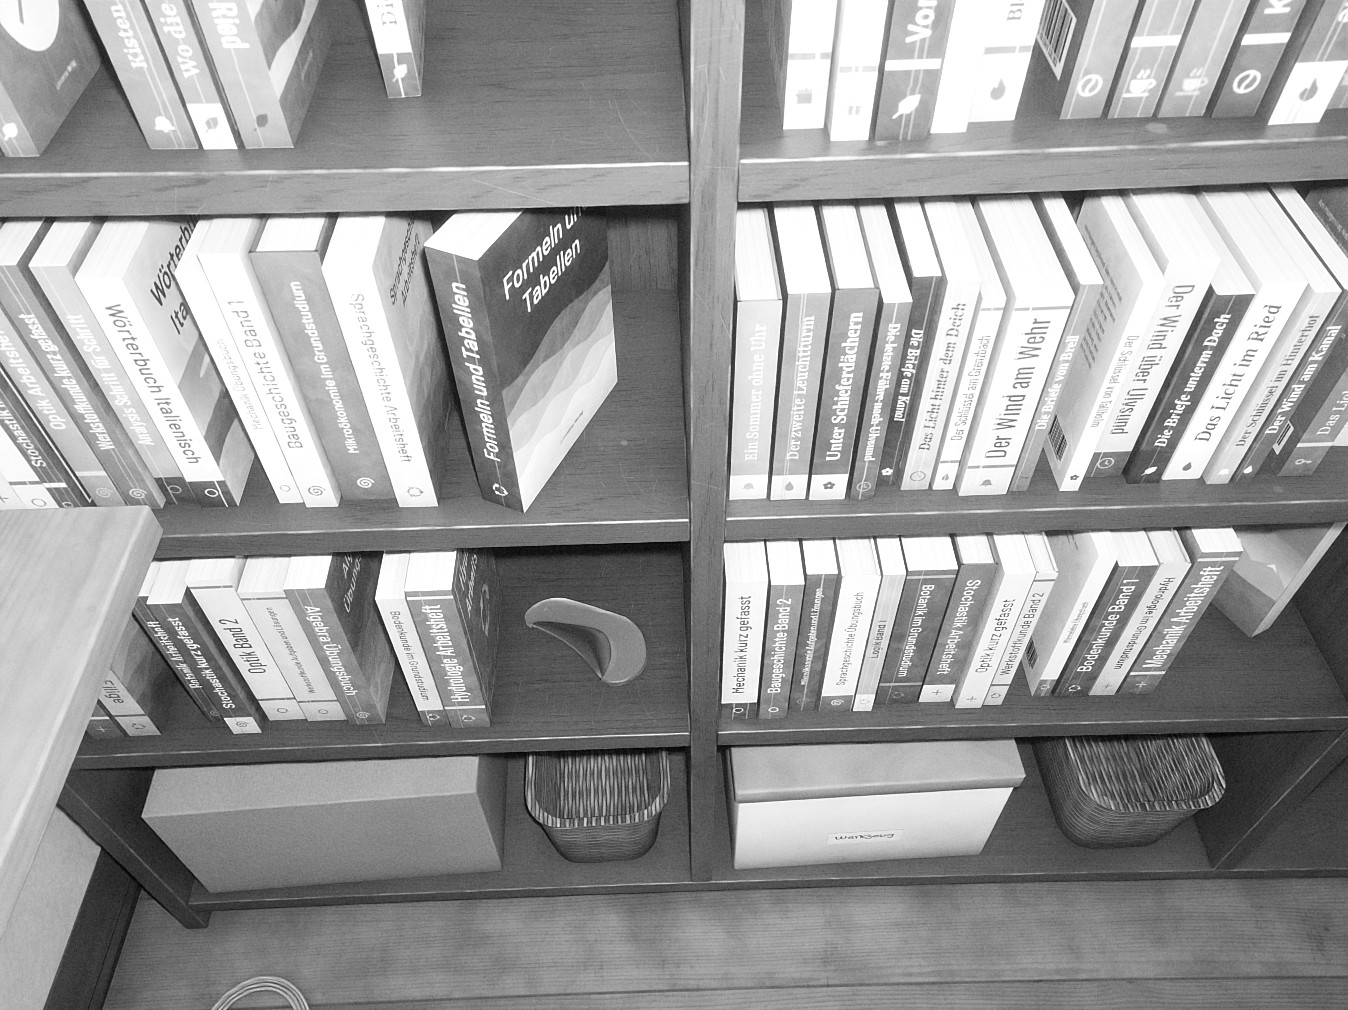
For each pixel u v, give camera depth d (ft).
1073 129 1.878
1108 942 4.359
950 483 2.601
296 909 4.493
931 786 3.808
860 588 2.906
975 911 4.444
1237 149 1.850
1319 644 3.556
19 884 1.817
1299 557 3.282
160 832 3.848
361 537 2.579
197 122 1.835
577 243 2.402
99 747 3.378
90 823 3.668
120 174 1.828
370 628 3.284
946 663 3.264
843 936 4.382
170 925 4.462
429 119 1.937
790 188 1.877
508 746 3.398
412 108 1.964
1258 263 2.224
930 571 2.893
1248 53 1.807
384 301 2.152
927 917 4.429
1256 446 2.523
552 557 3.857
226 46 1.739
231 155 1.861
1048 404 2.388
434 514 2.589
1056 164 1.858
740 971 4.297
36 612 2.101
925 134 1.859
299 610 2.928
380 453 2.503
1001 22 1.771
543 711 3.434
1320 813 4.456
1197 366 2.330
